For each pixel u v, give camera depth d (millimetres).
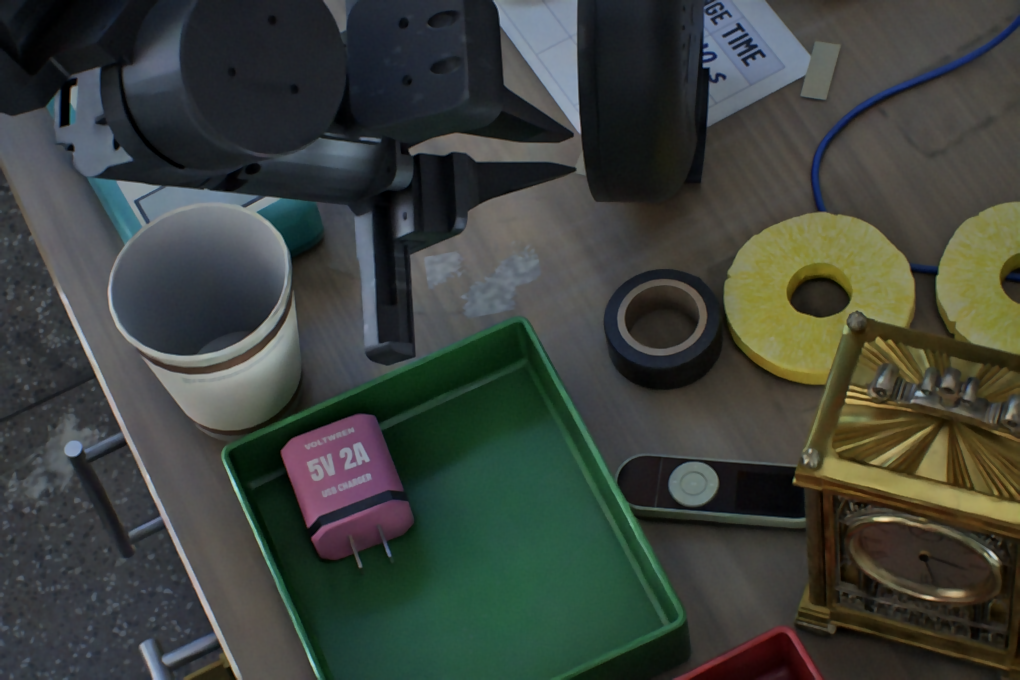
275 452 1060
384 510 1025
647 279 1081
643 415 1067
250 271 1073
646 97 1014
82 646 2064
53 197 1169
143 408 1101
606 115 1020
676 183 1066
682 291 1077
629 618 1014
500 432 1067
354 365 1099
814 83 1147
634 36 1006
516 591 1027
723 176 1127
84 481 1398
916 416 901
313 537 1026
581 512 1042
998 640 960
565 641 1012
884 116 1133
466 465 1061
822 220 1093
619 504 1009
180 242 1058
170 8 809
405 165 903
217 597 1047
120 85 826
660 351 1061
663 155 1036
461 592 1030
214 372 1019
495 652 1014
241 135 804
